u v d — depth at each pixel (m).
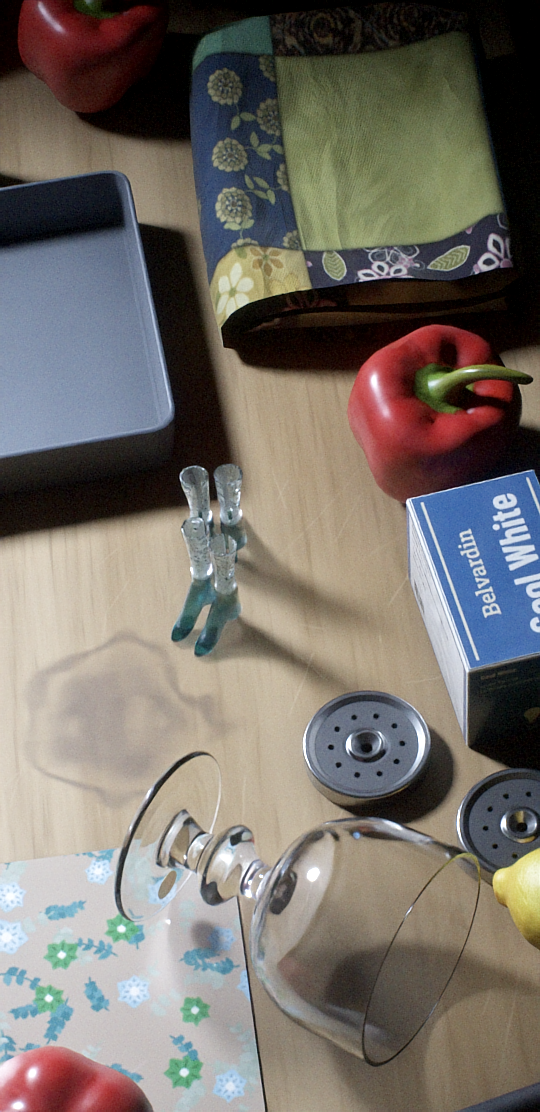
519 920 1.147
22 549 1.312
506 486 1.241
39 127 1.483
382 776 1.215
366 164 1.405
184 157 1.463
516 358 1.367
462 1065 1.138
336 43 1.455
